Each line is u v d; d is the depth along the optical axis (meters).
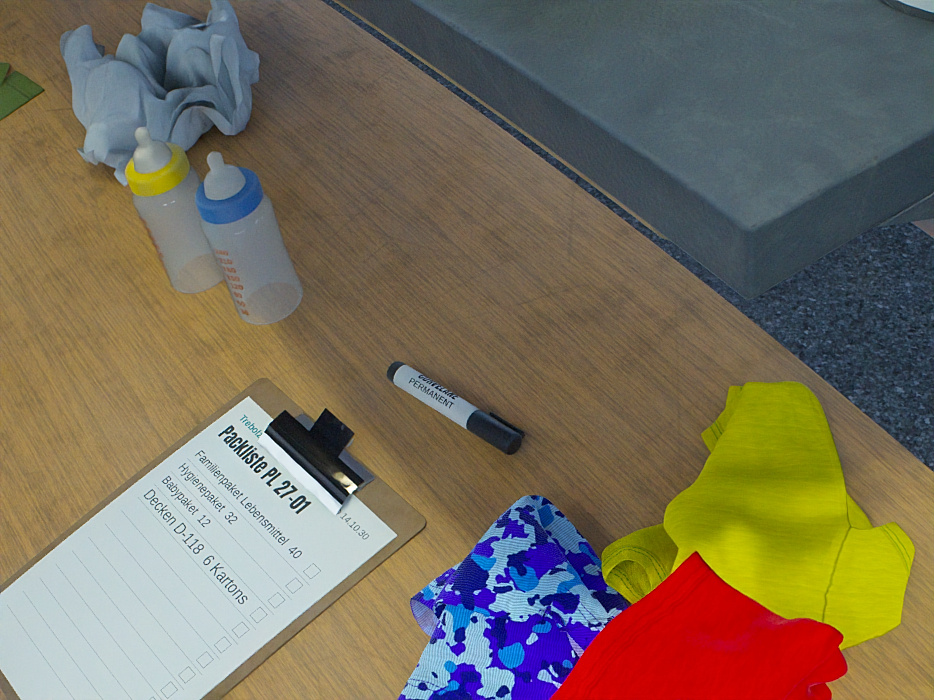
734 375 0.962
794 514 0.881
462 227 1.062
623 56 0.306
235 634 0.866
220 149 1.149
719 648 0.814
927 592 0.861
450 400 0.939
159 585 0.890
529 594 0.834
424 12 0.328
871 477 0.909
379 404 0.966
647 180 0.292
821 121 0.289
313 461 0.925
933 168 0.301
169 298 1.045
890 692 0.825
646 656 0.809
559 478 0.922
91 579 0.897
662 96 0.297
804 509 0.882
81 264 1.080
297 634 0.869
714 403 0.949
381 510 0.913
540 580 0.834
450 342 0.994
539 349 0.985
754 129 0.288
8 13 1.355
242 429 0.958
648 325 0.992
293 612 0.873
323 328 1.012
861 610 0.851
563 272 1.027
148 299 1.047
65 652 0.867
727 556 0.855
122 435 0.970
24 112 1.226
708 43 0.308
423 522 0.905
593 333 0.990
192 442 0.955
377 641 0.863
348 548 0.896
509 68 0.310
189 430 0.967
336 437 0.927
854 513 0.883
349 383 0.979
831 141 0.285
